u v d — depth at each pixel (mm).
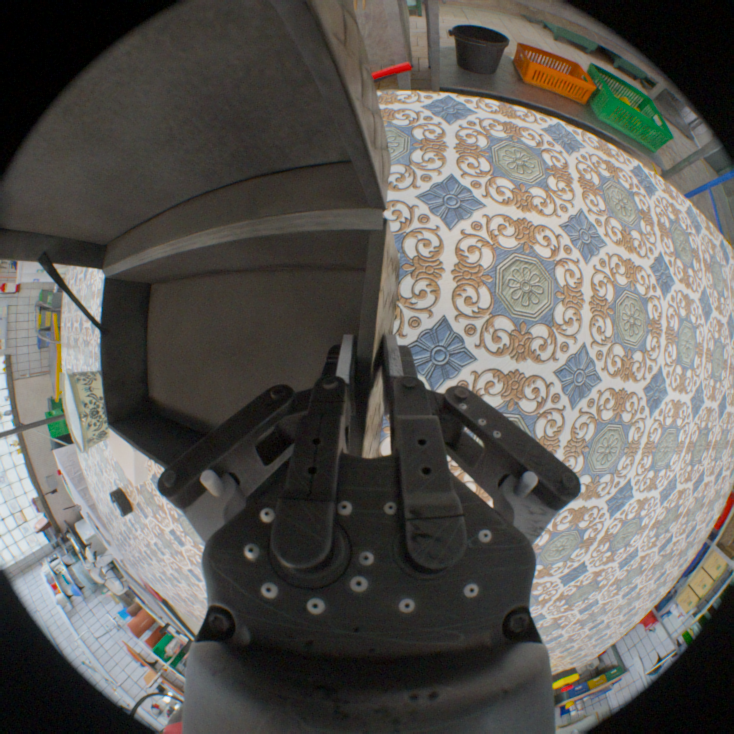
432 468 57
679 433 129
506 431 71
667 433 135
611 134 436
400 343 180
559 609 182
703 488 110
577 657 187
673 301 118
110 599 1073
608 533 160
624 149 551
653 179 93
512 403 170
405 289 174
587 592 171
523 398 168
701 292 99
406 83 473
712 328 97
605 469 157
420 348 178
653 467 142
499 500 63
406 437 65
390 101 147
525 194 144
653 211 106
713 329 97
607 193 121
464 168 150
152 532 319
